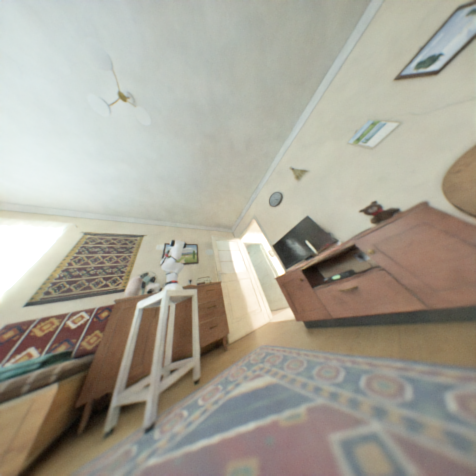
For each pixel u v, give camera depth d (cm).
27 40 81.8
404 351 46.6
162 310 81.7
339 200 122.3
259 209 243.5
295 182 171.9
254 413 42.7
